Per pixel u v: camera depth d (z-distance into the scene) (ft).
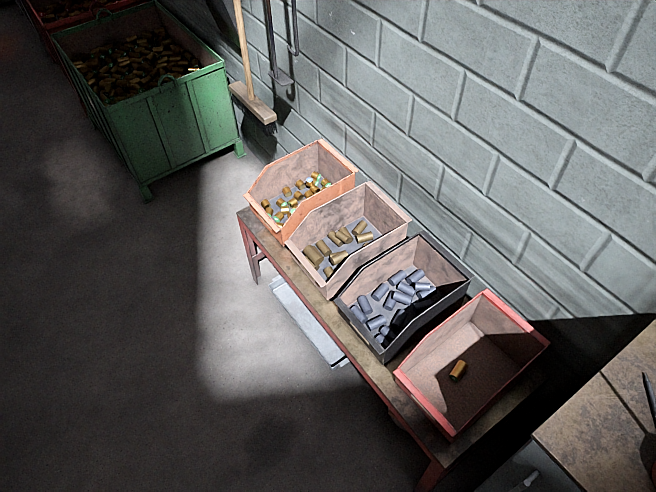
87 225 7.741
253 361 6.244
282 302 6.773
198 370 6.183
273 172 5.633
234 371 6.165
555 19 2.817
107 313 6.729
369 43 4.385
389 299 4.885
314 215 5.132
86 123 9.363
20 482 5.393
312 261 5.099
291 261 5.392
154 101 6.975
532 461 2.867
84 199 8.099
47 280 7.095
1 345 6.455
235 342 6.416
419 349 4.265
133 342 6.446
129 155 7.295
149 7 8.501
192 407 5.889
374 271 4.803
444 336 4.552
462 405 4.307
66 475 5.432
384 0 3.946
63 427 5.766
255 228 5.698
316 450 5.551
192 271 7.140
